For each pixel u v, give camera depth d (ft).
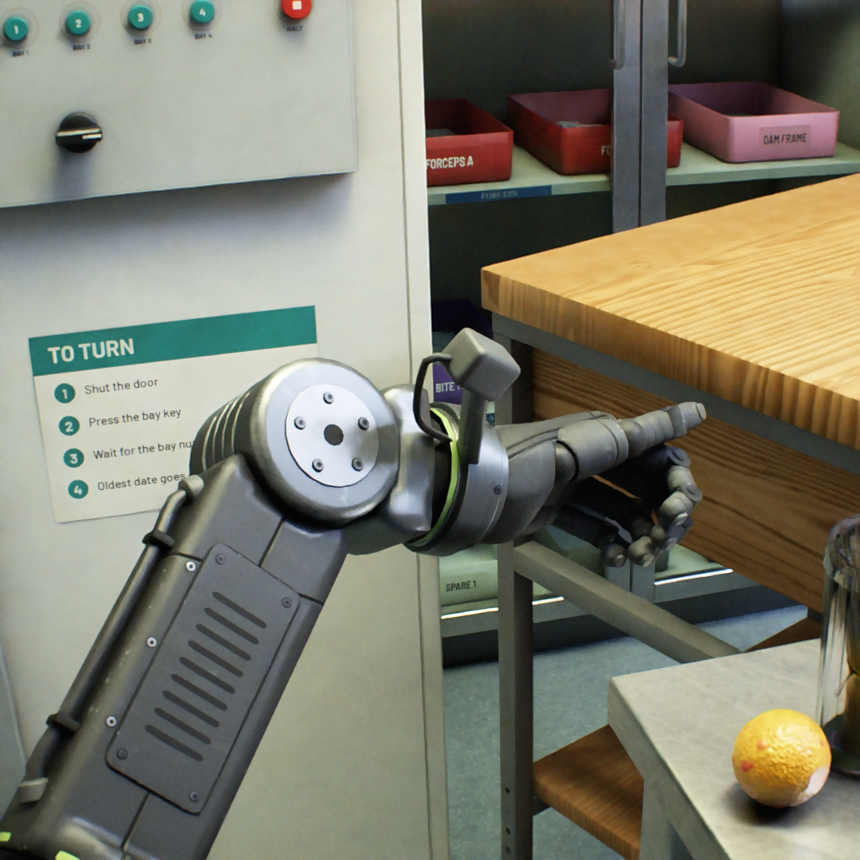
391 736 4.576
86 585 4.109
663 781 2.275
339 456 1.827
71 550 4.056
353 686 4.468
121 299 3.822
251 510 1.770
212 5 3.507
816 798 2.158
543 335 3.701
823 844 2.055
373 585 4.349
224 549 1.731
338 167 3.765
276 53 3.609
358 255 3.947
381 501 1.860
